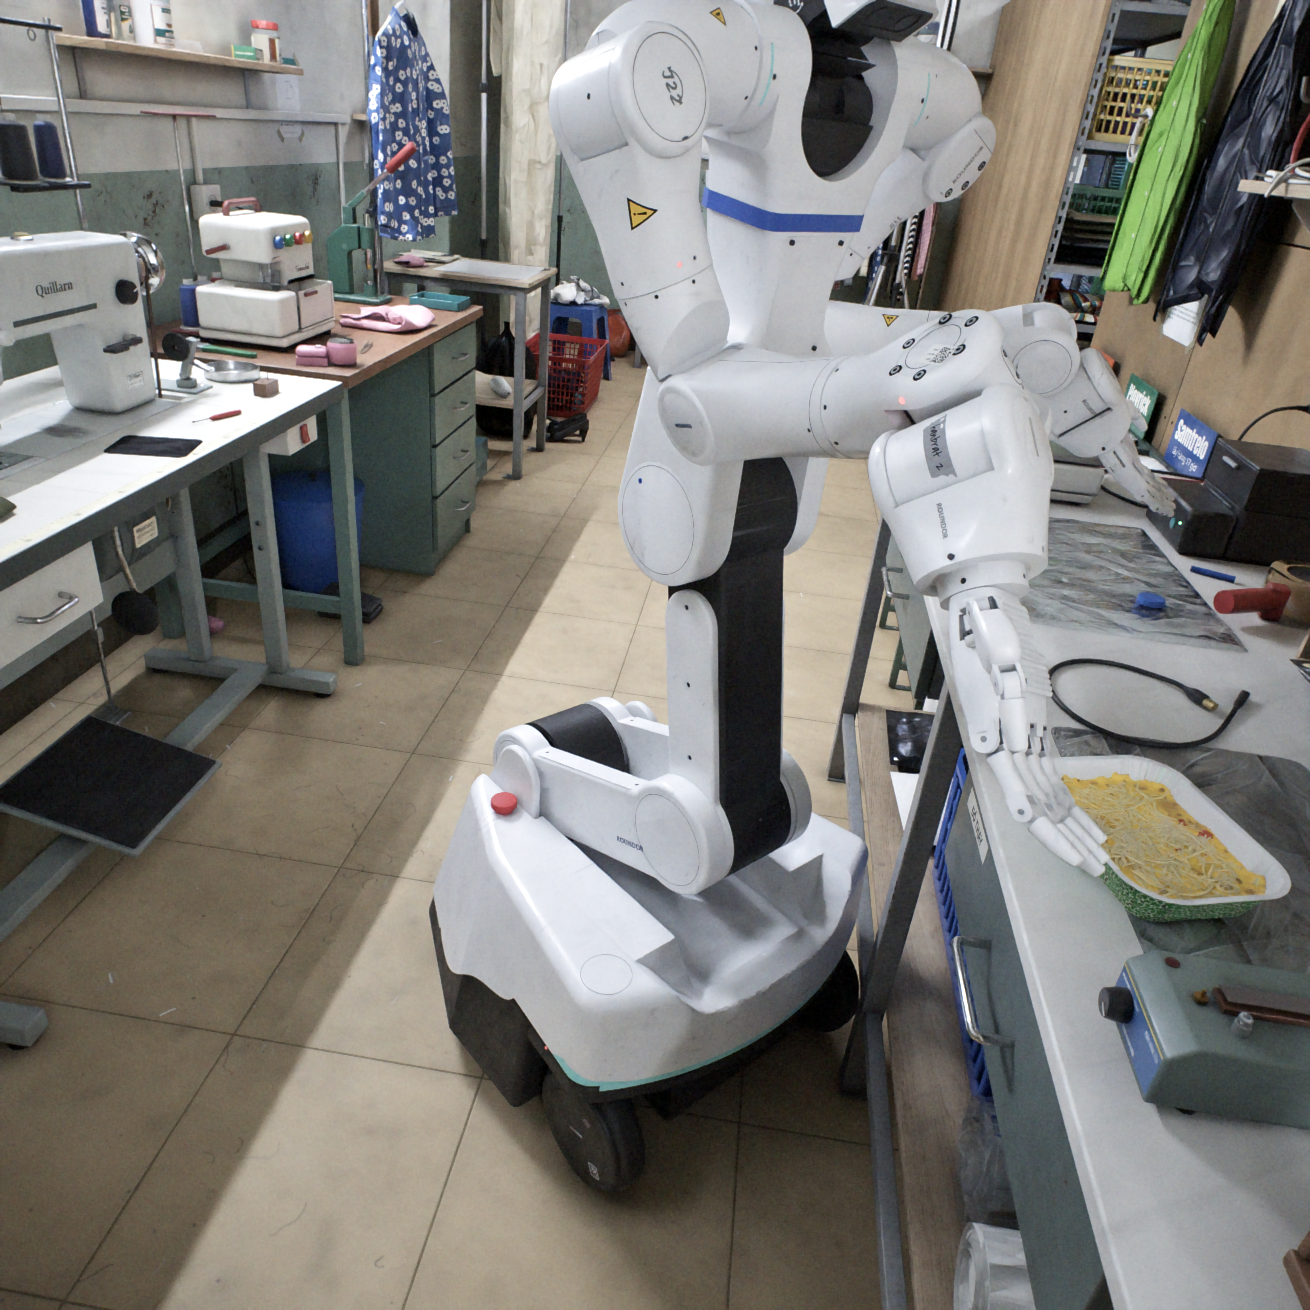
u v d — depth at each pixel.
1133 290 2.387
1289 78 1.790
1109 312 2.836
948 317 0.654
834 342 1.168
